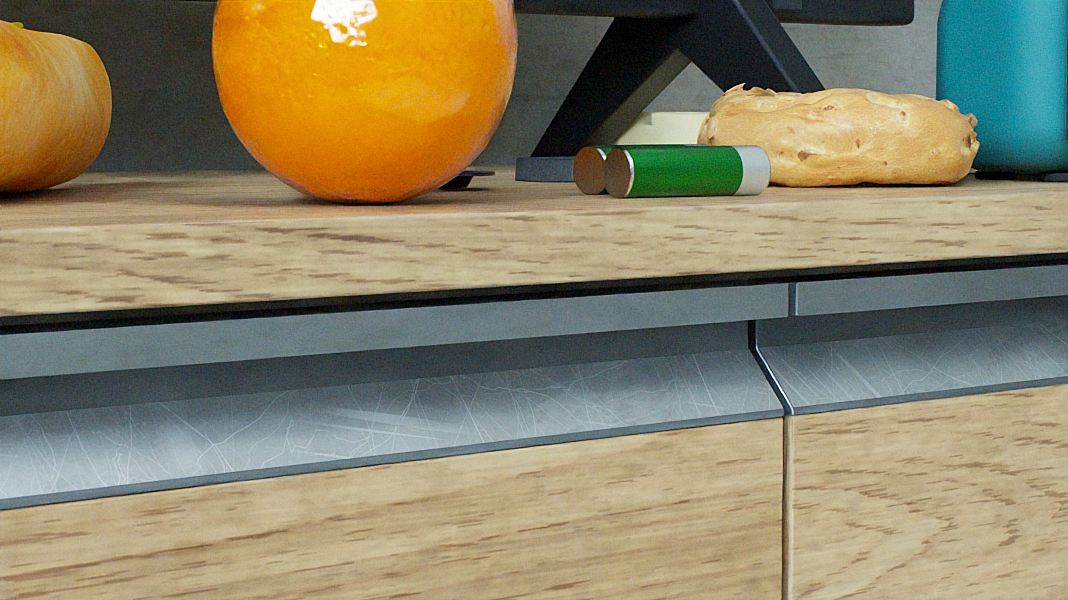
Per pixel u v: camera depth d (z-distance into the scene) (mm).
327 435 520
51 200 603
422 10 543
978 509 661
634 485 575
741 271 589
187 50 1003
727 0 892
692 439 586
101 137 663
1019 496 673
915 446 642
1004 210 653
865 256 617
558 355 574
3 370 461
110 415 492
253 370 517
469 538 542
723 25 895
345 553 519
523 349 567
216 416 507
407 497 529
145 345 482
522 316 546
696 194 634
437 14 545
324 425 521
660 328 596
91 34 973
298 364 525
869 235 618
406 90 544
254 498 503
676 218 572
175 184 741
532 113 1129
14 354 463
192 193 658
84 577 477
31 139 573
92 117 631
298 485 510
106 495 479
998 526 667
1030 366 677
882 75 1289
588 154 649
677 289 583
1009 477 669
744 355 613
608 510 570
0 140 560
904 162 707
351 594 521
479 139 567
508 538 550
